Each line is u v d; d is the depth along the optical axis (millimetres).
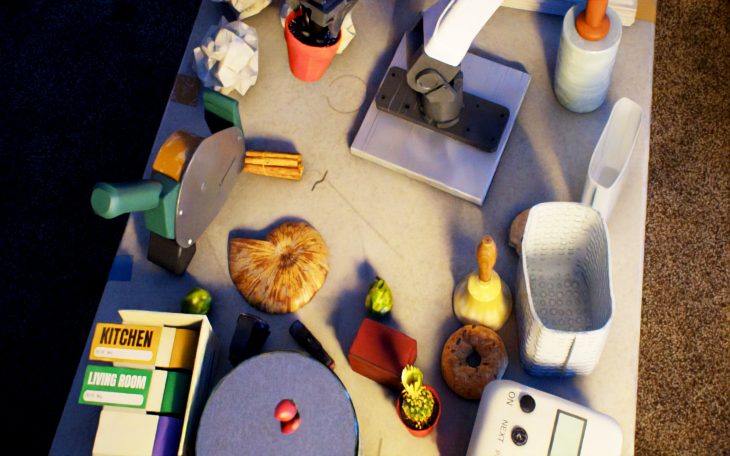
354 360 1118
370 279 1214
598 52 1201
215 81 1325
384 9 1427
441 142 1287
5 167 2263
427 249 1228
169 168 1158
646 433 1837
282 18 1360
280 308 1196
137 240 1269
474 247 1223
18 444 1931
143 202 1091
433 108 1261
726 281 1980
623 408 1107
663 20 2315
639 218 1224
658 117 2181
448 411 1123
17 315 2071
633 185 1248
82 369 1186
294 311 1201
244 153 1291
